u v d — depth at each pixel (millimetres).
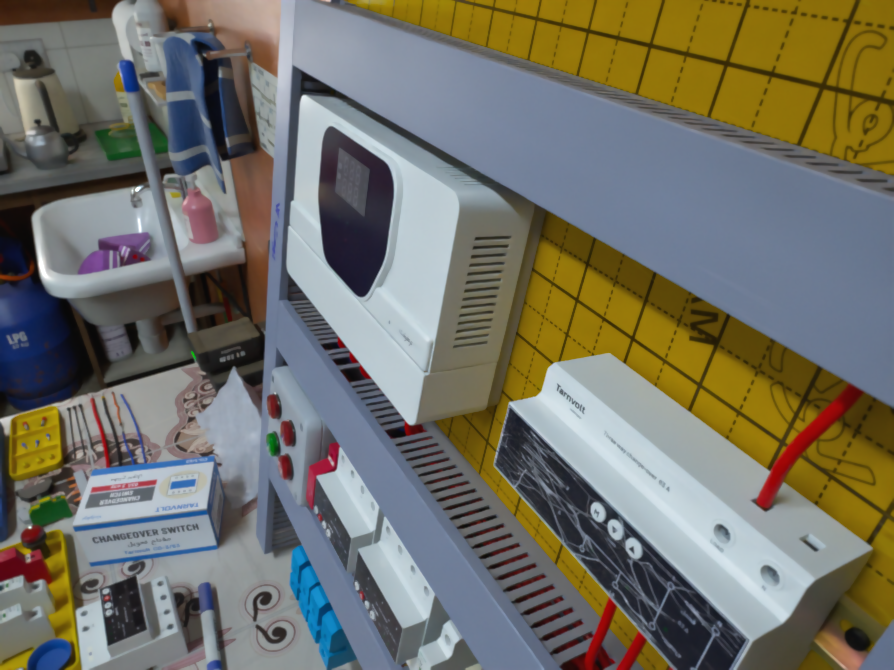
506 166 368
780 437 313
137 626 780
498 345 470
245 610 878
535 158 347
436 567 492
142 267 1502
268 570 930
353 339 541
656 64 349
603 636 388
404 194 450
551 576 458
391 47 463
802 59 285
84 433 1162
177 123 1238
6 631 792
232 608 880
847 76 270
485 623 442
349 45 519
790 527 279
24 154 1952
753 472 310
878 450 276
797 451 271
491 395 496
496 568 456
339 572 672
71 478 1068
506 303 454
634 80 362
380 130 509
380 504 566
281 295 741
